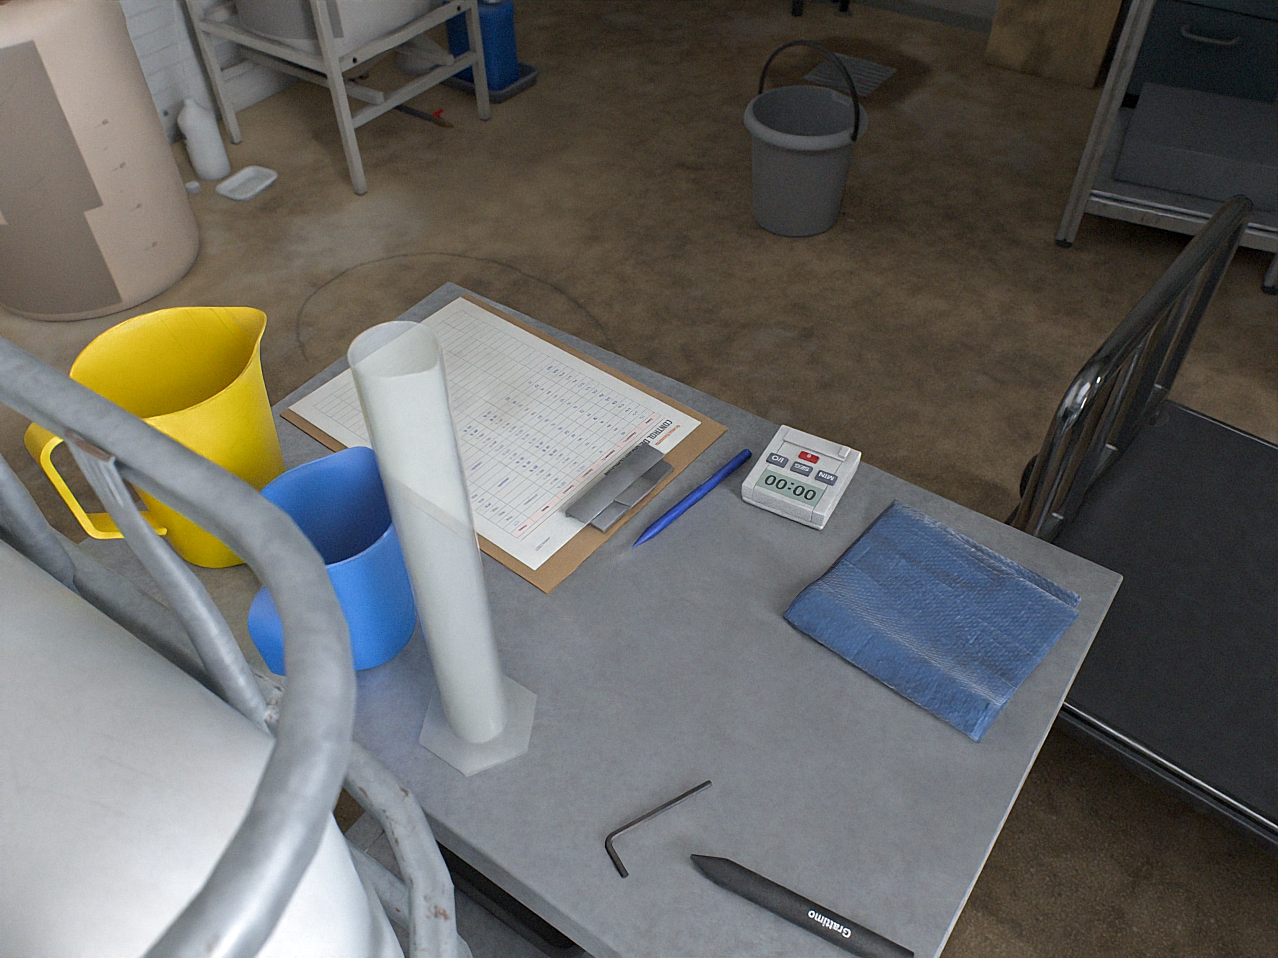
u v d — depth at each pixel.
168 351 0.765
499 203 2.676
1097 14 2.951
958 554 0.783
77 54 2.024
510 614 0.758
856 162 2.793
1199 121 2.401
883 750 0.676
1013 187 2.691
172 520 0.749
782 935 0.595
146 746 0.367
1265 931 1.373
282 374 2.209
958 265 2.450
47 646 0.401
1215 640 1.345
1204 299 1.471
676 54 3.282
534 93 3.108
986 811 0.646
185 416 0.674
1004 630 0.734
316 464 0.694
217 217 2.650
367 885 0.477
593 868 0.624
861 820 0.643
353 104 3.077
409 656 0.733
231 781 0.374
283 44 2.554
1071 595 0.756
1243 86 2.650
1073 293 2.366
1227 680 1.303
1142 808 1.496
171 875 0.338
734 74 3.177
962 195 2.668
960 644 0.726
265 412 0.741
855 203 2.649
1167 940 1.367
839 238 2.538
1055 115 2.961
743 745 0.680
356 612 0.672
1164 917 1.387
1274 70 2.590
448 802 0.655
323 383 0.943
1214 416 2.071
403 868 0.448
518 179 2.759
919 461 1.996
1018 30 3.092
